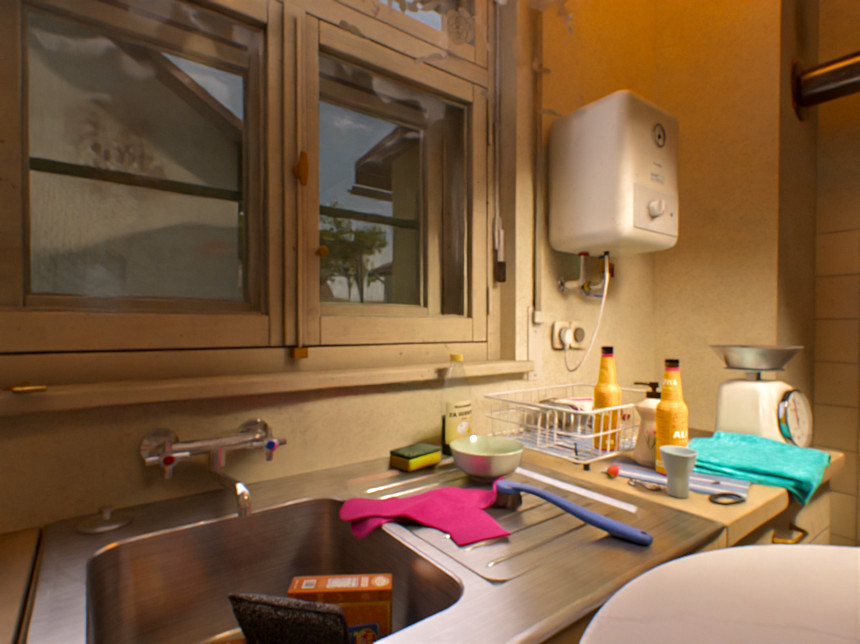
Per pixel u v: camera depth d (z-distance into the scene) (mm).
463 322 1240
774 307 1414
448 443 1011
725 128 1519
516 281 1274
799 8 1499
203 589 674
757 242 1449
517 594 495
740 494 793
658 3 1693
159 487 769
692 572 481
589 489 815
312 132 983
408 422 1065
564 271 1398
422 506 707
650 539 601
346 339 1036
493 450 956
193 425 798
